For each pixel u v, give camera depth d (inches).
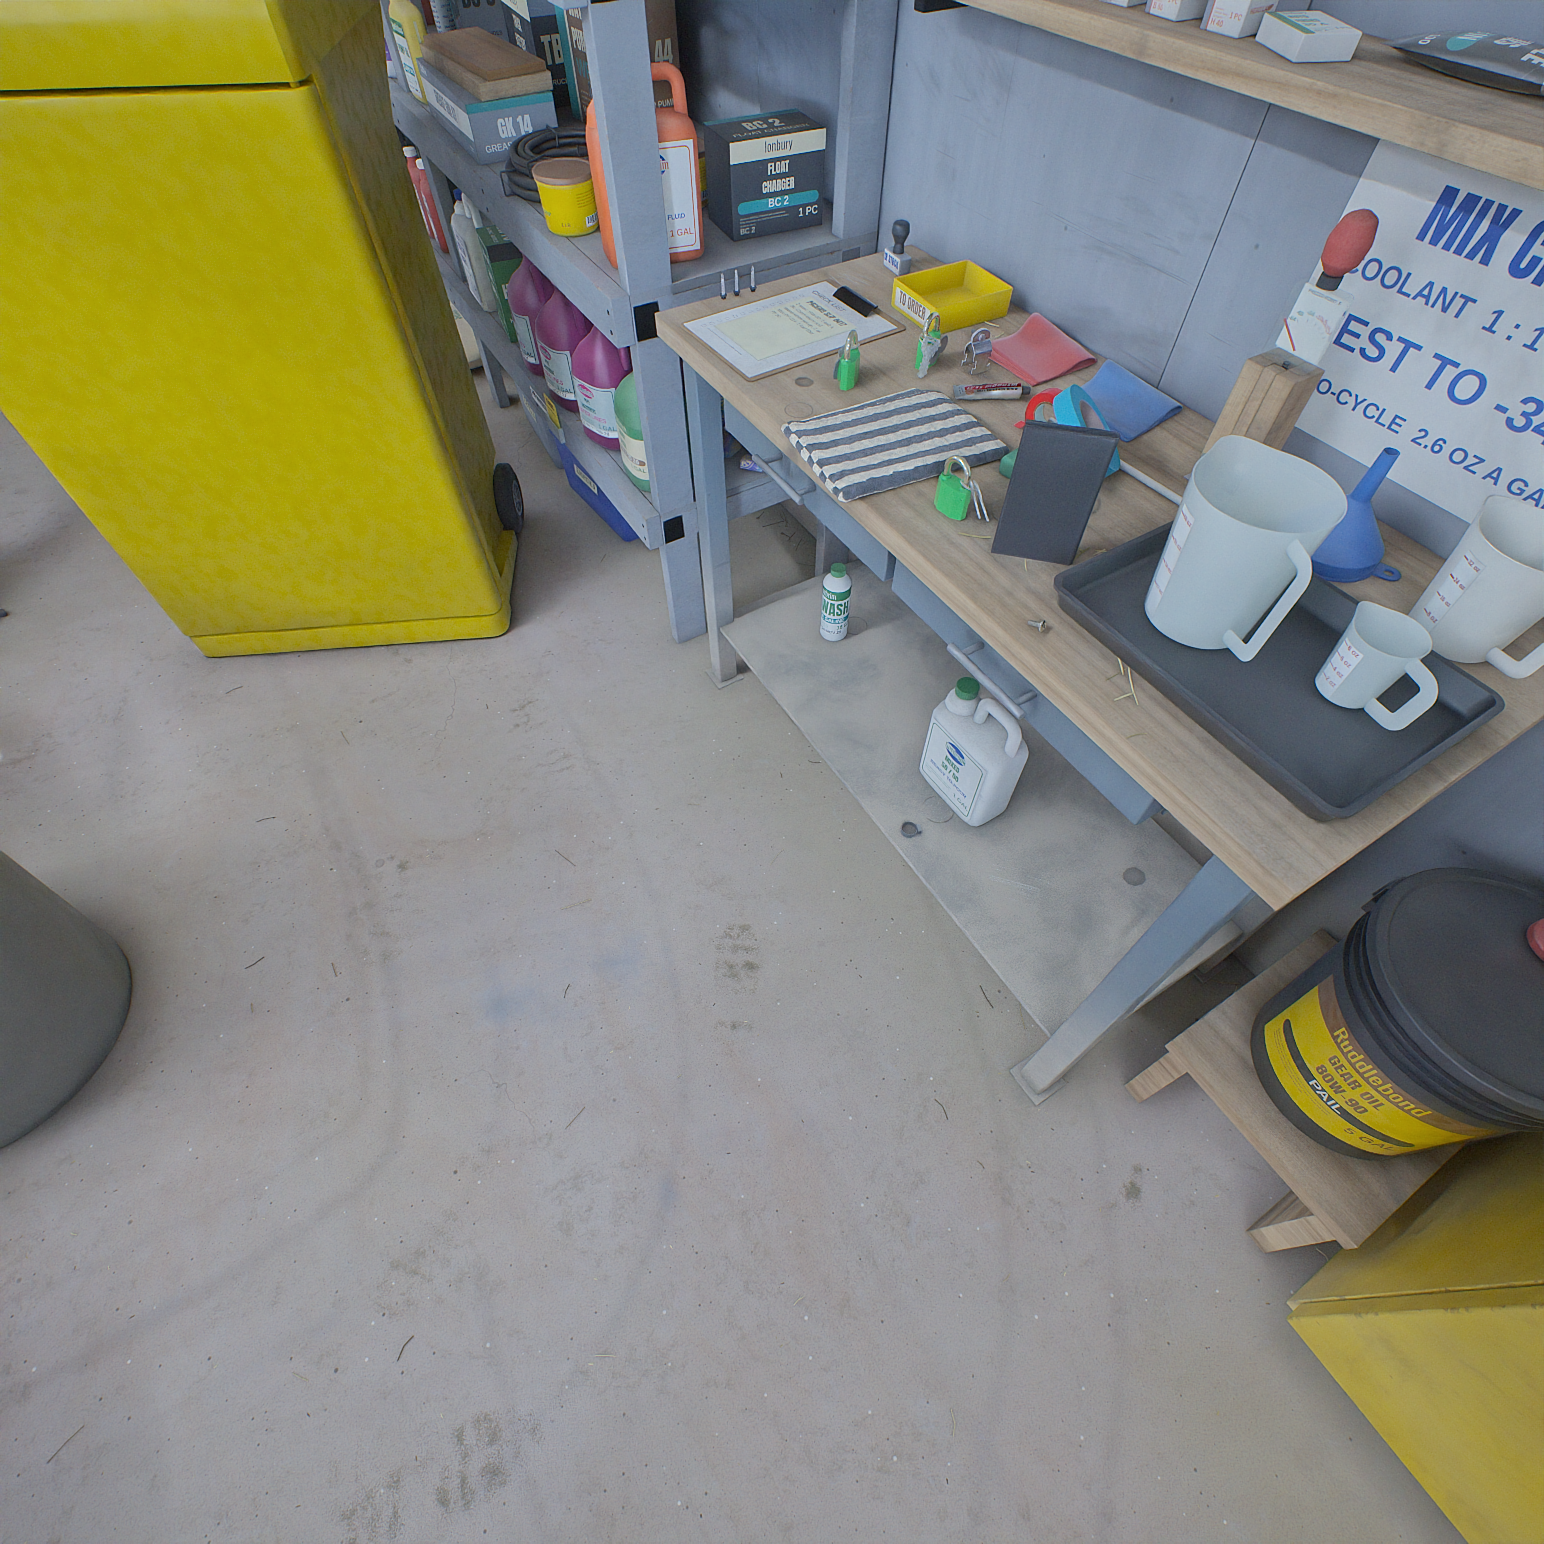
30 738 77.46
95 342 58.62
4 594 89.59
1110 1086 58.50
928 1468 45.99
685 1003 62.10
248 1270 51.64
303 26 49.15
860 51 53.55
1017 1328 49.91
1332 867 29.02
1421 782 31.24
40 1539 44.17
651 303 58.00
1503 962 38.05
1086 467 34.69
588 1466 46.01
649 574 91.81
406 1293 50.92
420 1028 60.91
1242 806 30.55
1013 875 59.91
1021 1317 50.24
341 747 76.88
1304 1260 52.08
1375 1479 45.75
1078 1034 48.71
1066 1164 55.42
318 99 50.37
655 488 69.78
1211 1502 45.16
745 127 58.92
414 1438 46.73
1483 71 28.56
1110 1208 53.83
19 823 71.72
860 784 64.81
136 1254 52.15
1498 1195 42.90
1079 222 48.48
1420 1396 40.28
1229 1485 45.59
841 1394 47.97
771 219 62.00
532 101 70.15
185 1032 60.70
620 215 52.82
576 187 59.84
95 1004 57.96
